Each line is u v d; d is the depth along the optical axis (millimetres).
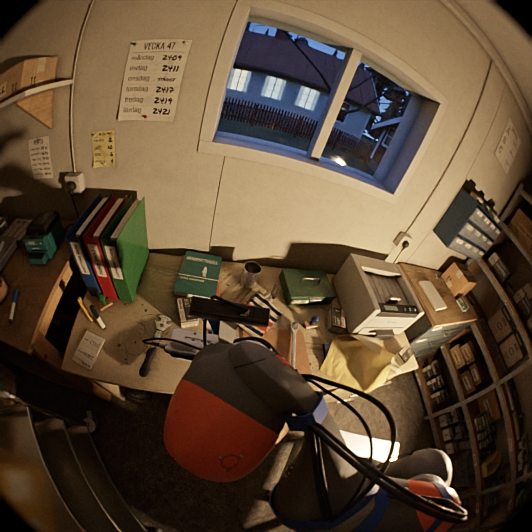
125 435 859
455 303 1126
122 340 639
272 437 177
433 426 1223
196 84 501
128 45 330
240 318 328
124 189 720
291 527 120
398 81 592
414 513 95
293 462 194
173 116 560
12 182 488
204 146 662
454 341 1471
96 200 651
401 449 1142
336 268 1211
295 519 122
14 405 265
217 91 528
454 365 1275
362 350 881
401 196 886
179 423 158
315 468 140
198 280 876
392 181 877
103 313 676
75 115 443
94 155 583
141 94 479
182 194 788
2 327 320
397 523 91
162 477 755
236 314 328
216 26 357
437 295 1075
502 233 1078
